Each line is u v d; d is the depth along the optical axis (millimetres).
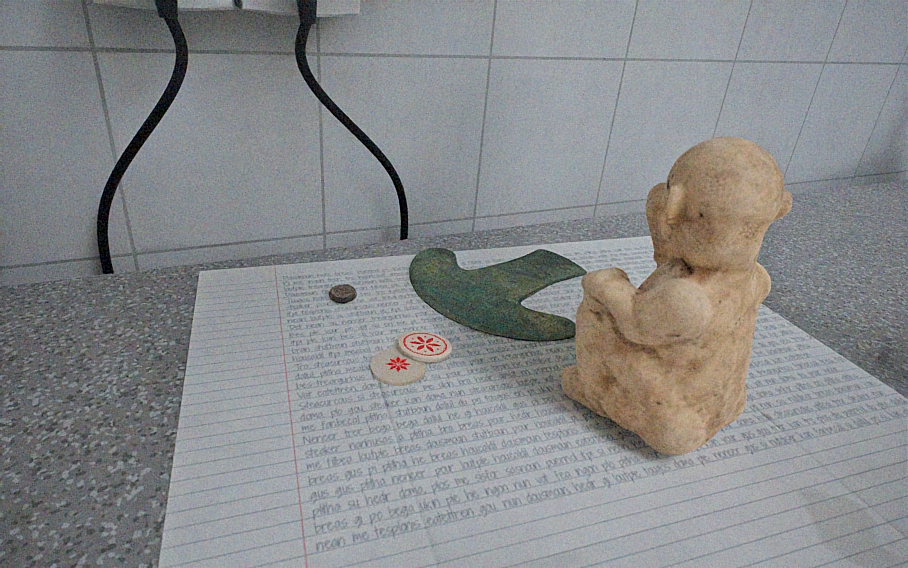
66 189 399
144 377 295
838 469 267
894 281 461
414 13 443
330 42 427
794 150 704
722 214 219
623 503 241
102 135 394
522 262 441
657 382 249
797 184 737
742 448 276
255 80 418
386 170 457
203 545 211
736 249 224
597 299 255
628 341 252
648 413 255
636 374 252
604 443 273
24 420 262
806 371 338
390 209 510
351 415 279
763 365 341
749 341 248
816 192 670
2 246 399
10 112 367
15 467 238
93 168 400
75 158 393
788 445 280
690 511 240
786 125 677
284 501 231
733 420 274
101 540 211
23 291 361
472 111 500
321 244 498
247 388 291
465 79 484
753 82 624
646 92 569
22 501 224
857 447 282
